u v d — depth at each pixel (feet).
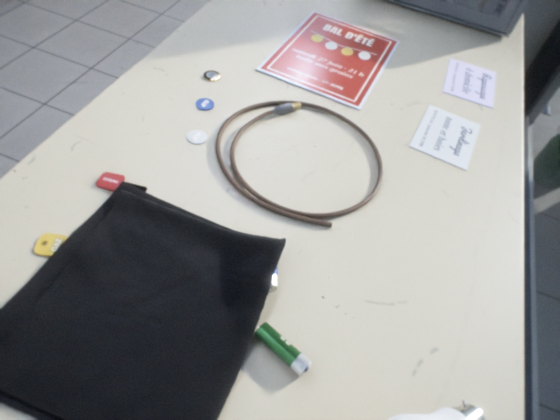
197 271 1.313
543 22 4.358
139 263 1.303
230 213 1.490
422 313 1.343
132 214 1.408
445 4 2.594
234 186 1.557
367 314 1.315
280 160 1.690
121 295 1.231
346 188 1.642
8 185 1.439
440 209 1.638
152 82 1.892
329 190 1.623
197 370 1.127
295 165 1.684
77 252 1.292
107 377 1.087
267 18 2.390
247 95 1.925
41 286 1.223
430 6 2.630
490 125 2.030
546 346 4.571
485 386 1.221
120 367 1.107
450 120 2.004
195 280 1.293
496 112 2.106
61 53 6.662
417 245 1.512
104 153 1.588
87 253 1.296
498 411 1.181
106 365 1.105
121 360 1.118
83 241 1.322
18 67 6.310
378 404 1.150
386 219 1.570
